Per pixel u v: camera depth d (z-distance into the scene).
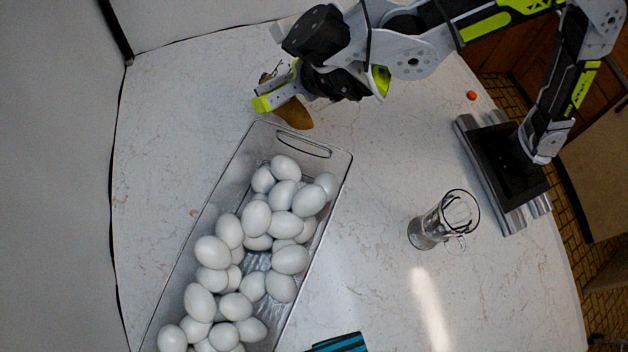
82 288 0.275
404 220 0.465
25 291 0.162
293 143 0.510
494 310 0.402
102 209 0.392
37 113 0.239
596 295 1.174
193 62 0.585
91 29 0.386
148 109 0.519
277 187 0.393
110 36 0.479
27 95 0.214
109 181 0.624
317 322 0.384
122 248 0.395
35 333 0.149
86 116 0.377
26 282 0.168
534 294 0.416
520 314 0.398
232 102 0.540
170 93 0.541
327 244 0.437
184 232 0.422
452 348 0.373
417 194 0.488
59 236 0.258
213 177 0.468
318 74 0.323
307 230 0.399
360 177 0.492
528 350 0.365
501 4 0.168
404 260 0.435
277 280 0.344
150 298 0.368
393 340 0.378
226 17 0.615
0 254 0.138
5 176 0.169
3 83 0.162
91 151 0.393
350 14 0.267
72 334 0.211
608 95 1.008
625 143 0.900
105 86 0.461
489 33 0.201
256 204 0.343
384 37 0.224
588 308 1.135
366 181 0.490
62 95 0.300
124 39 0.517
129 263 0.387
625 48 0.788
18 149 0.193
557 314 0.395
